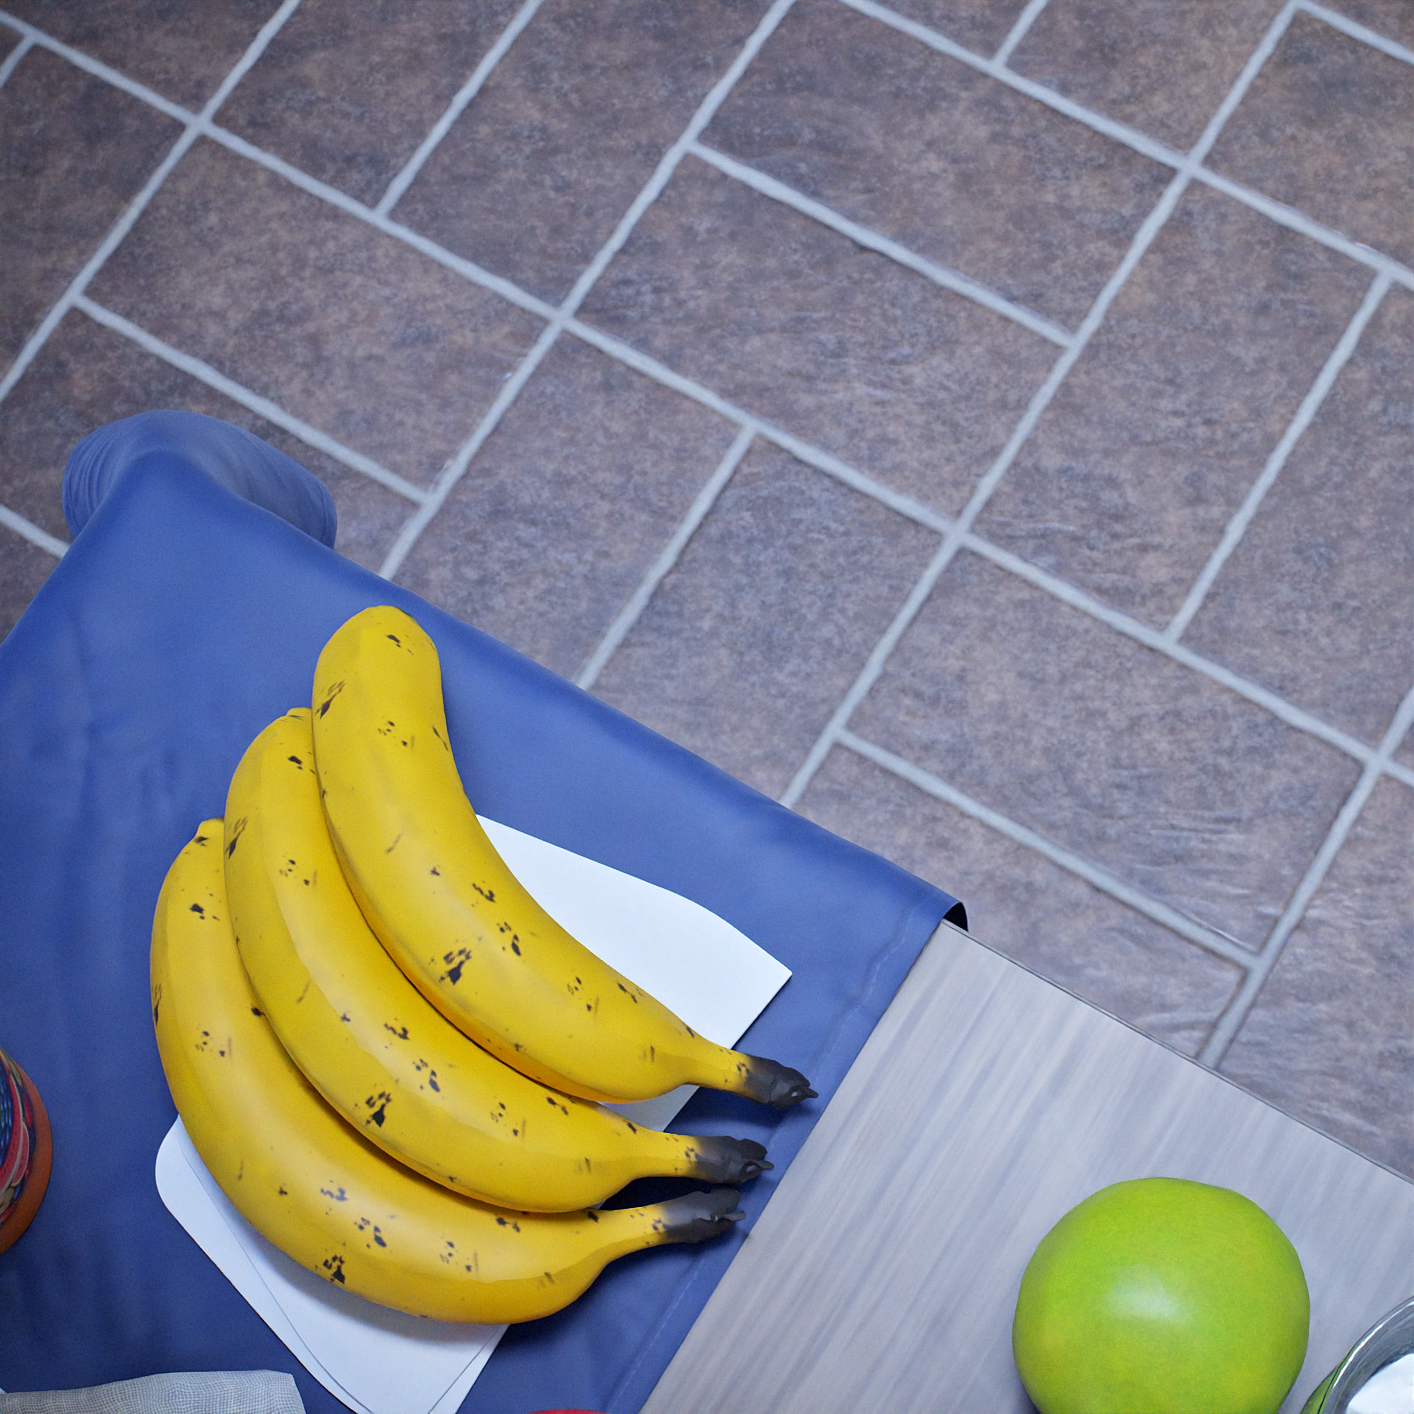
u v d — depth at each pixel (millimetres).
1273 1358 720
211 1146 759
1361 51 1941
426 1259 748
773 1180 791
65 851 825
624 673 1798
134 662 844
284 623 846
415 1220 751
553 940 756
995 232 1898
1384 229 1895
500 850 819
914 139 1922
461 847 757
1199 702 1787
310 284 1892
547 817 826
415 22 1958
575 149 1923
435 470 1846
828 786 1772
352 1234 747
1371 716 1783
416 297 1887
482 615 1812
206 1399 755
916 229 1899
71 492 946
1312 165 1912
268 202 1913
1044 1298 726
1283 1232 786
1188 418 1851
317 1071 747
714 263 1893
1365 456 1841
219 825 813
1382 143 1917
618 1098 757
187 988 772
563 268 1893
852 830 1762
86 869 823
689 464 1845
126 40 1958
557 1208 752
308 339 1878
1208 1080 800
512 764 831
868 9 1956
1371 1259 783
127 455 880
